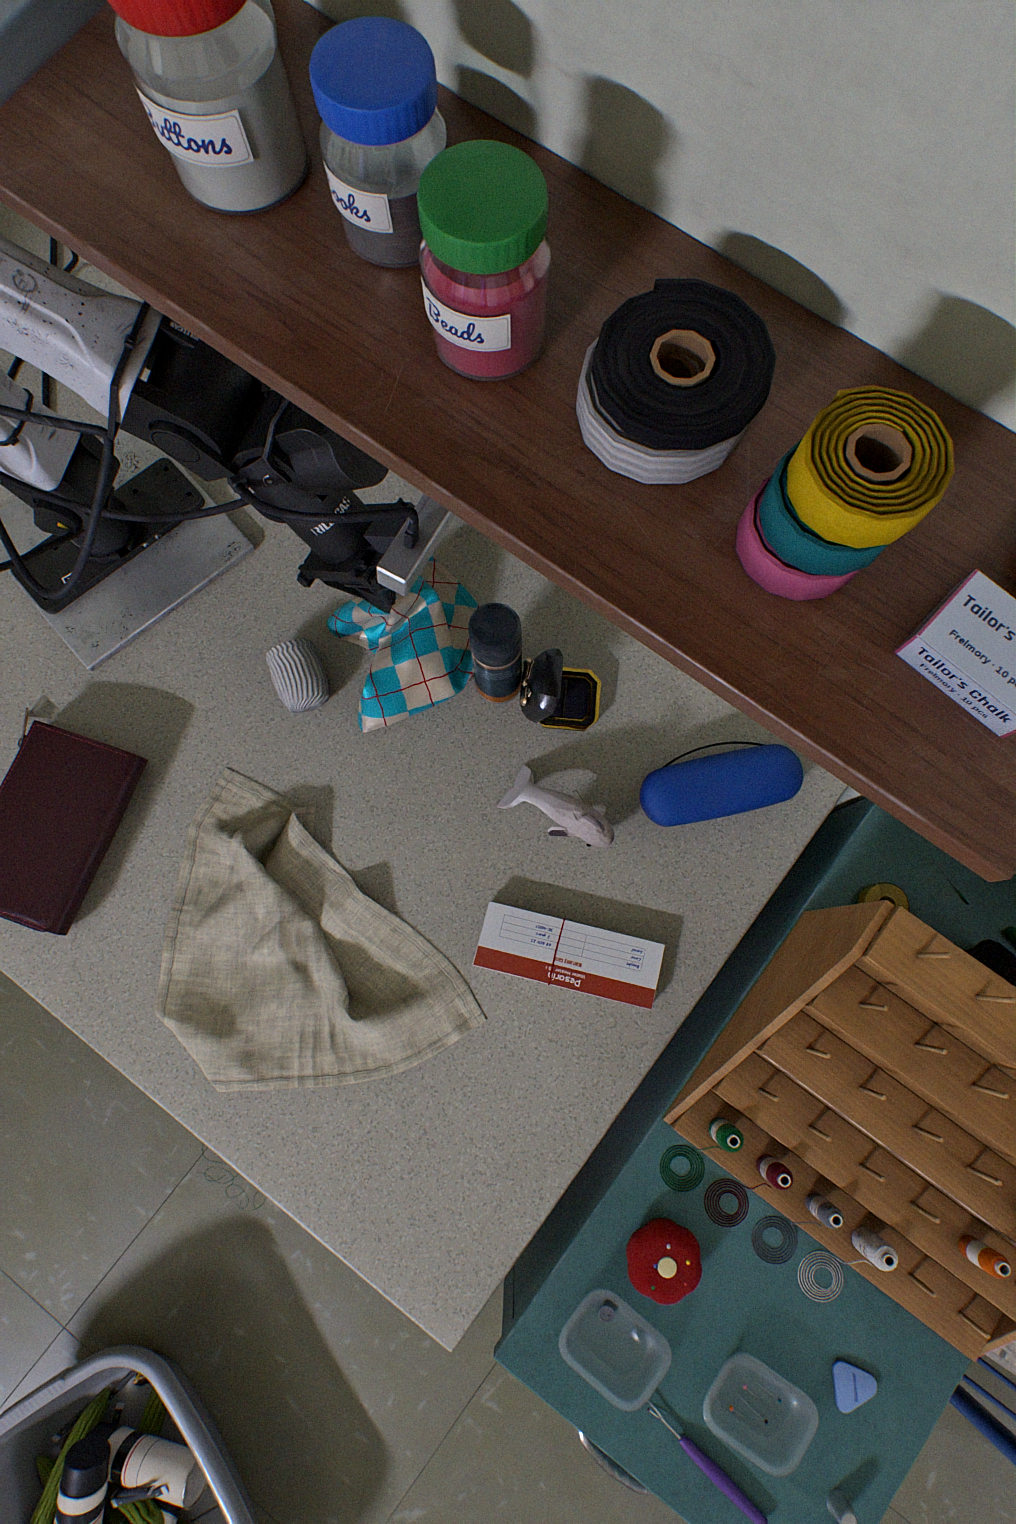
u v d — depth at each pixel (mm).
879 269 383
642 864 797
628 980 755
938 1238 644
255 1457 1332
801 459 324
